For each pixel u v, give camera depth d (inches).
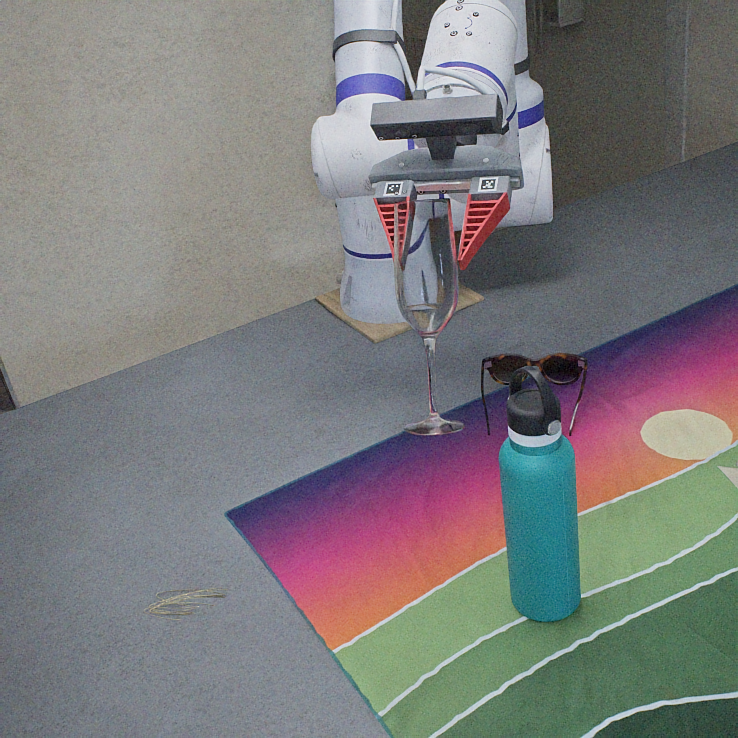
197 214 74.73
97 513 49.18
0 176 68.25
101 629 41.75
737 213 70.28
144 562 45.26
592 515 43.64
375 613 40.19
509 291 64.52
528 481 34.75
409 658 37.81
